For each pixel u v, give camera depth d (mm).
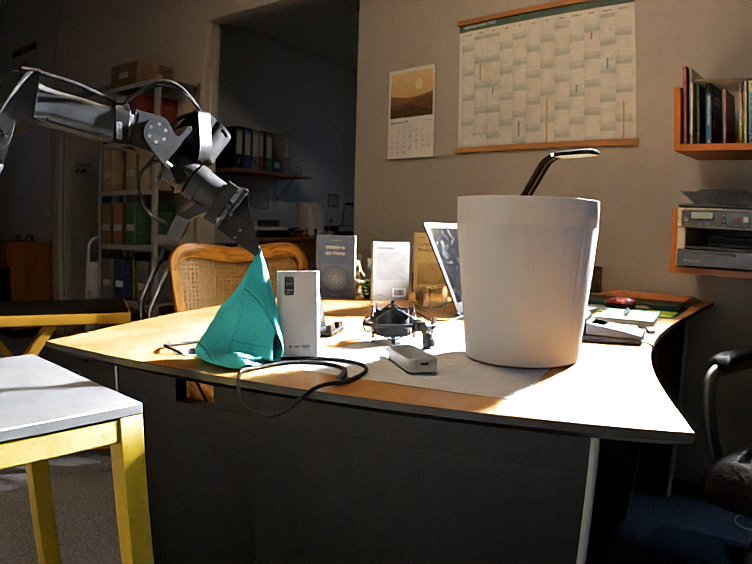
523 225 980
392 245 1918
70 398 823
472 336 1077
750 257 1666
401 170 3122
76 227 5249
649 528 1940
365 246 3328
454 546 911
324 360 1062
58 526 1828
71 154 5040
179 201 4111
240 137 4708
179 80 4051
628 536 1893
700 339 2147
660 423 729
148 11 4204
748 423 2027
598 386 915
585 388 903
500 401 833
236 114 5062
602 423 734
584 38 2383
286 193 5683
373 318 1201
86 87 850
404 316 1219
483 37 2724
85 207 5311
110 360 1037
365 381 930
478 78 2760
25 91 787
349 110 6402
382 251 1907
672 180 2188
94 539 1774
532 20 2542
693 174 2130
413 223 3087
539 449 847
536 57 2545
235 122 5062
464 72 2812
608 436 732
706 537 1847
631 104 2273
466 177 2848
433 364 976
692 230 1934
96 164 5365
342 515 989
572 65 2433
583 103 2414
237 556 1093
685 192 1884
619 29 2275
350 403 847
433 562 928
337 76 6180
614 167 2347
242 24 4887
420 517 931
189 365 992
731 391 2070
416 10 2988
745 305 2025
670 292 2221
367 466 962
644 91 2234
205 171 992
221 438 1080
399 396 851
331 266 1960
